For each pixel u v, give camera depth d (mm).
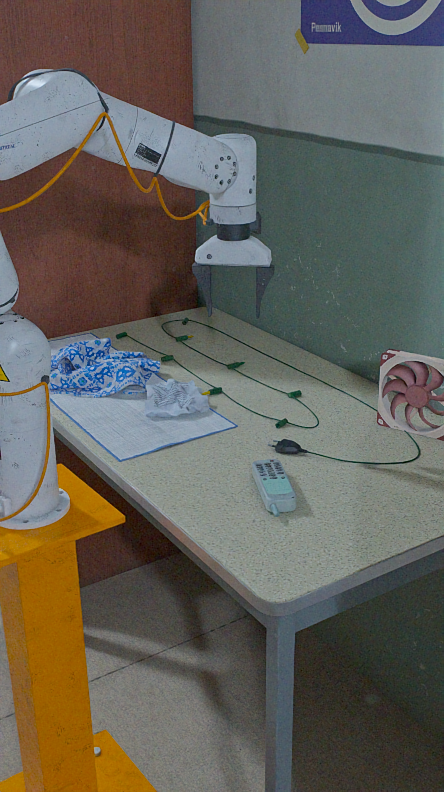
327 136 1765
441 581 1780
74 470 2283
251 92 1943
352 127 1699
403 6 1521
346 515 1334
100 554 2419
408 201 1619
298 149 1851
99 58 1961
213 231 2204
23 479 1330
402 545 1258
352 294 1811
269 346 1997
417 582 1845
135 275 2191
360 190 1720
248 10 1887
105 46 1959
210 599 2368
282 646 1242
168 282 2249
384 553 1240
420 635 1876
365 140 1677
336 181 1773
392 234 1673
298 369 1869
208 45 2040
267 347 1992
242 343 2017
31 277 2045
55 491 1377
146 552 2505
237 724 1955
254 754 1876
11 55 1857
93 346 1892
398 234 1660
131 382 1727
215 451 1530
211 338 2050
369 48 1614
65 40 1908
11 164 1100
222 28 1979
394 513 1337
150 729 1945
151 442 1557
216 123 2085
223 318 2180
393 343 1740
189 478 1444
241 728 1944
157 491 1407
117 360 1827
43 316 2094
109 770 1826
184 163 1271
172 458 1509
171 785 1804
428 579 1813
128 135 1250
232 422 1633
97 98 1145
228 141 1376
